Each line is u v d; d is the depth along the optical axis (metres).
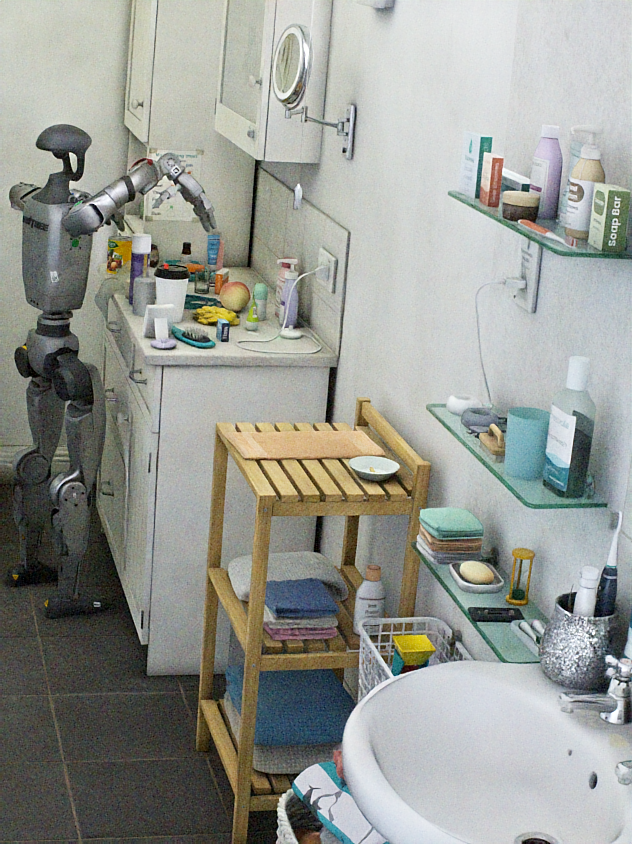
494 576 2.700
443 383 3.095
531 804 2.156
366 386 3.607
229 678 3.482
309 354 3.827
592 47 2.404
